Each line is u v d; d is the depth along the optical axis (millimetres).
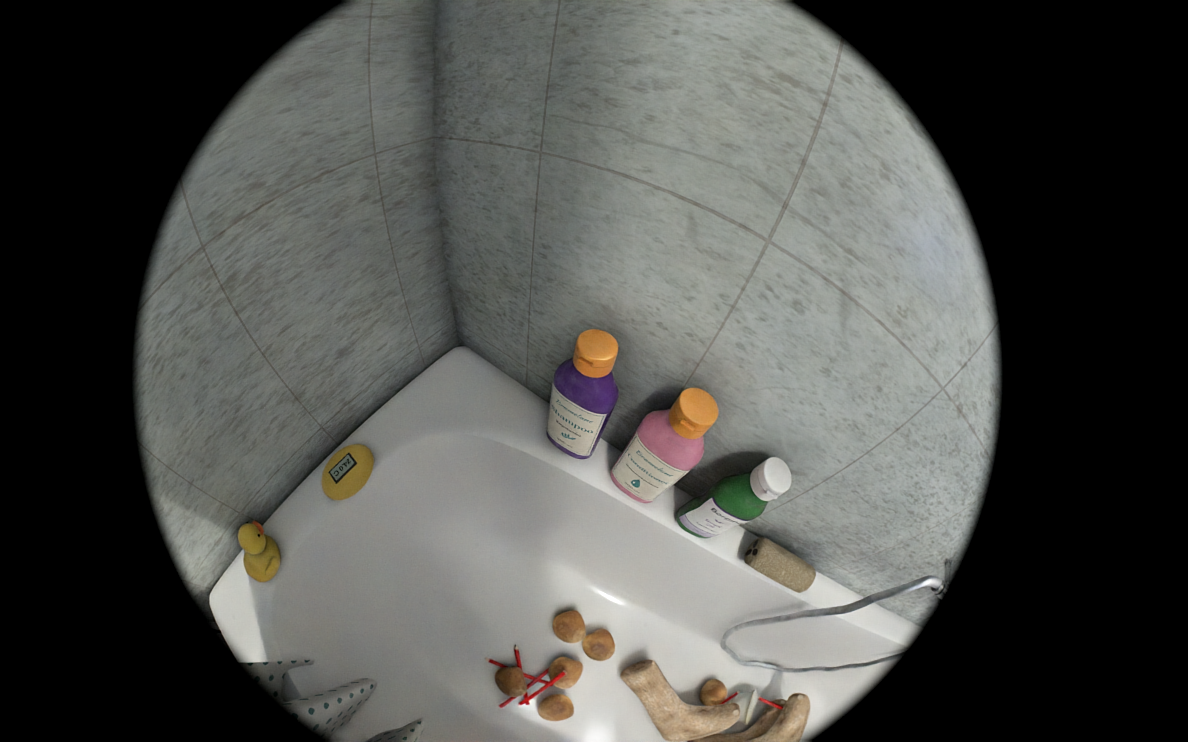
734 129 138
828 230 140
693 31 101
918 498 167
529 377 476
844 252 140
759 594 367
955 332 95
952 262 78
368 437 409
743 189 162
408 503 473
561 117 196
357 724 174
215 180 98
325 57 109
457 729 322
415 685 384
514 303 385
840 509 253
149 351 90
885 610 259
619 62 142
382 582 464
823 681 395
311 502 328
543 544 686
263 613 199
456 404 467
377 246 306
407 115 227
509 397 488
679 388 311
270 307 218
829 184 122
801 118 106
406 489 454
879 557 236
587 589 661
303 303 255
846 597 299
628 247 247
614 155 199
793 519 313
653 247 234
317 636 269
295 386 288
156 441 108
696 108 142
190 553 145
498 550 684
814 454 245
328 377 333
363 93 170
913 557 189
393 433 421
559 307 343
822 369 198
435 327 478
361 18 99
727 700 447
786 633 404
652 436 304
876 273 130
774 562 314
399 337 419
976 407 92
